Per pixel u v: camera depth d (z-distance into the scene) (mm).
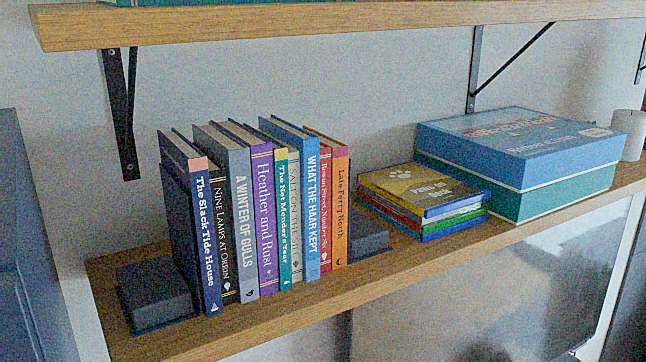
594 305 1421
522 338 1242
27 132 561
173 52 620
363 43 769
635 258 1632
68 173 601
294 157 535
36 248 365
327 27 445
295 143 543
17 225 267
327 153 557
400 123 868
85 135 597
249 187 510
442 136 829
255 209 523
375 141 851
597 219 1245
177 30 376
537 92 1052
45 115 566
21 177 382
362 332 890
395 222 732
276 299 565
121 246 669
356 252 641
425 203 689
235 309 547
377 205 766
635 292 1741
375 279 602
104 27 349
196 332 510
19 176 364
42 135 571
